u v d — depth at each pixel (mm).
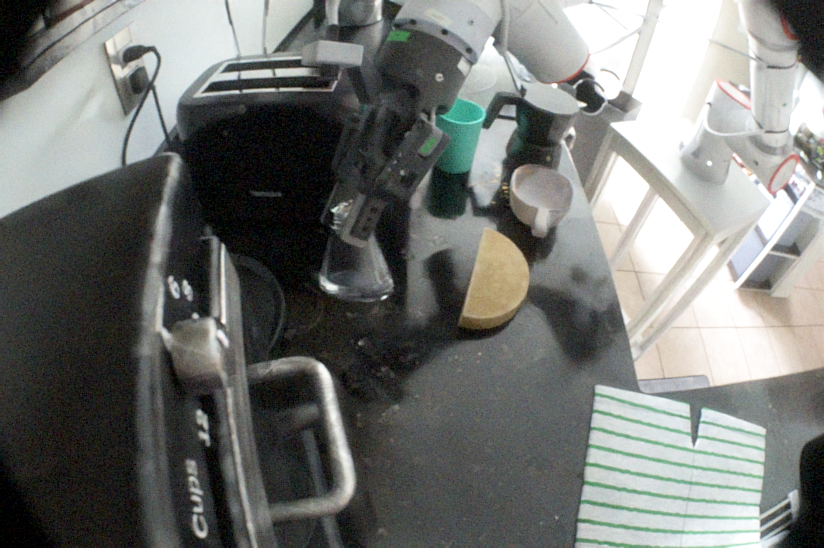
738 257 1723
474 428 401
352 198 349
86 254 95
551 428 402
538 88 581
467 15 269
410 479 366
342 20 1014
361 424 397
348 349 447
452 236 555
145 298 90
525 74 903
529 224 563
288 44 942
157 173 118
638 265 1774
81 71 294
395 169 275
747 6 297
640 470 363
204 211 562
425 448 386
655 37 2035
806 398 406
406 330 466
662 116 2130
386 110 292
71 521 52
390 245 539
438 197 600
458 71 290
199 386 93
